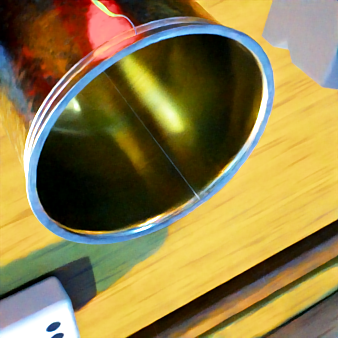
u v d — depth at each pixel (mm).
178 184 174
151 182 175
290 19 98
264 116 164
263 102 162
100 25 141
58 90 137
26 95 144
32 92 143
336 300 354
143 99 184
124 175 175
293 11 98
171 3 146
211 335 328
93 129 182
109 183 174
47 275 249
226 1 213
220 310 318
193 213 266
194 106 177
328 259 334
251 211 283
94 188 171
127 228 167
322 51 93
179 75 179
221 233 282
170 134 178
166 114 180
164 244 270
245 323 334
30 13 148
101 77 190
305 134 269
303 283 338
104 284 267
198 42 173
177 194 173
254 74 159
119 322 287
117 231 166
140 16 141
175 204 172
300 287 338
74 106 186
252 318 335
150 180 175
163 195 173
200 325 317
